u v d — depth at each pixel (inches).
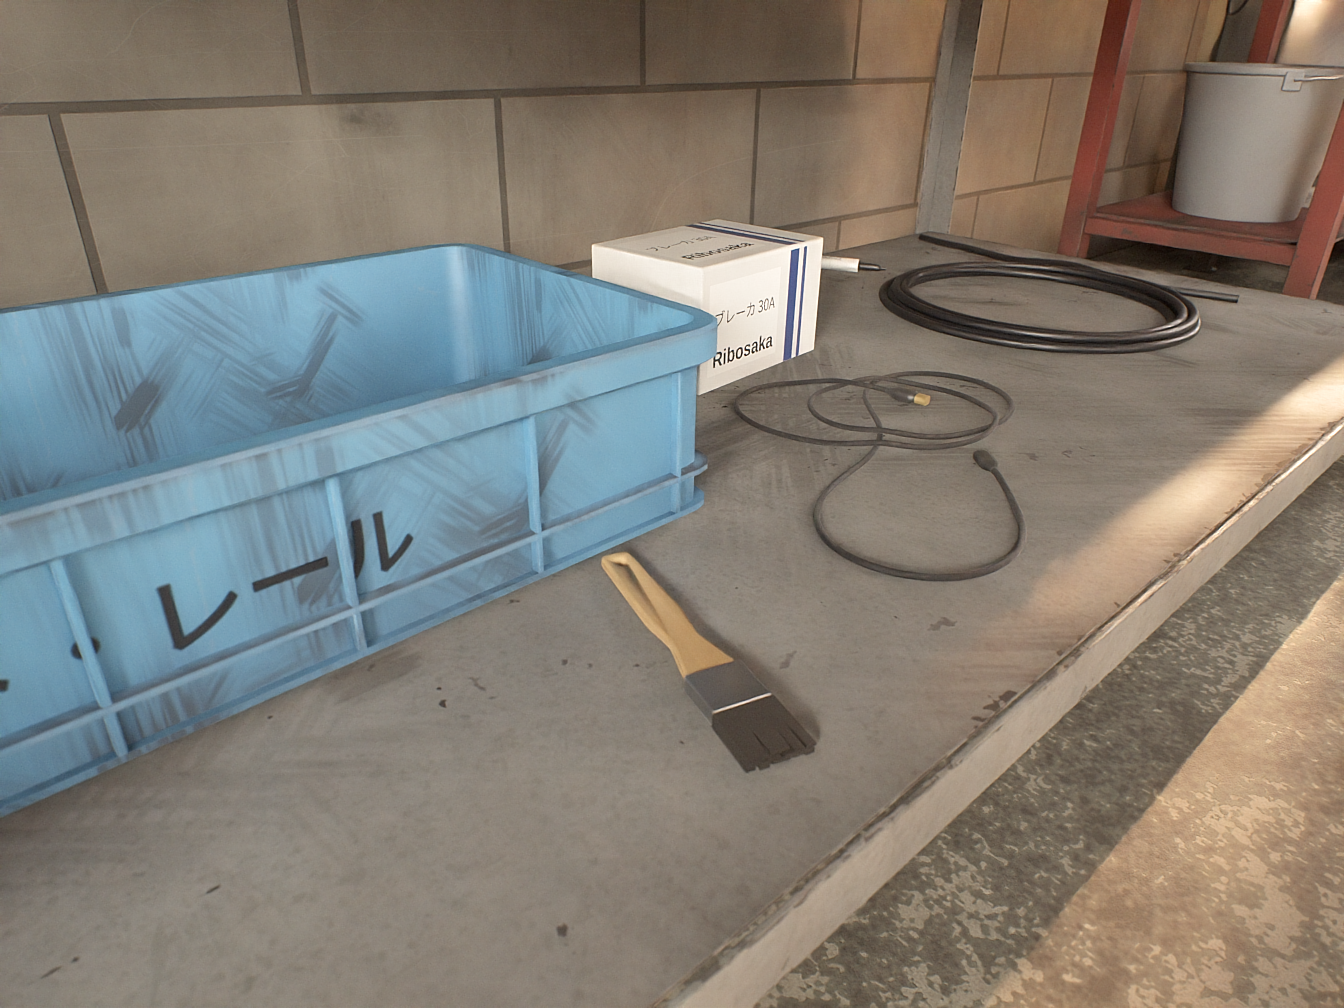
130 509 13.87
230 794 15.31
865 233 59.53
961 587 21.47
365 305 27.65
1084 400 32.70
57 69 28.42
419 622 18.97
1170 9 77.80
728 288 31.74
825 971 19.78
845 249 54.85
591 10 40.34
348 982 12.35
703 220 49.31
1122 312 43.32
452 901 13.52
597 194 43.98
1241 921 21.09
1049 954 20.24
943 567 22.26
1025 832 23.33
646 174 45.59
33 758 14.60
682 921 13.28
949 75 56.50
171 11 29.90
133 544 14.55
